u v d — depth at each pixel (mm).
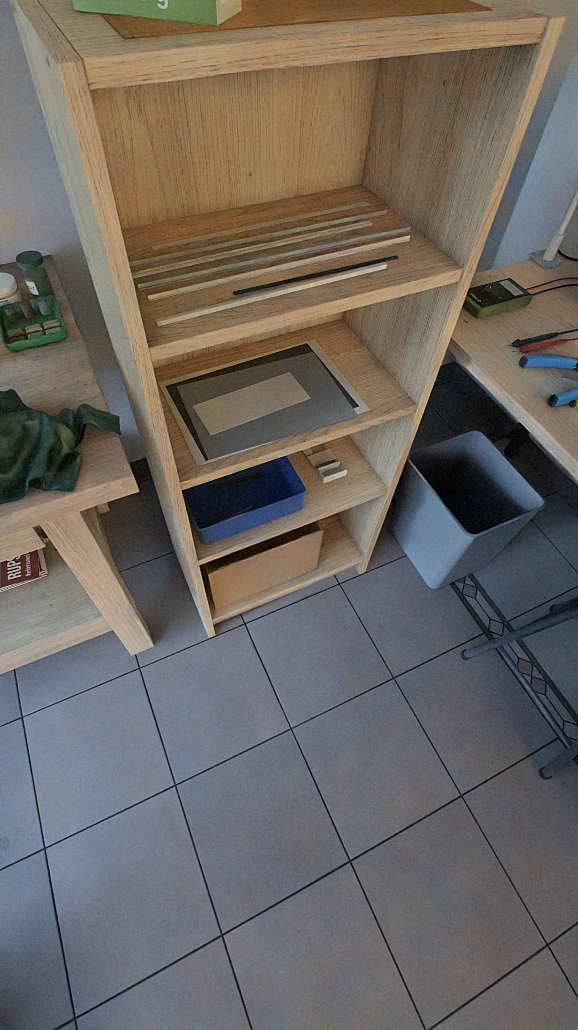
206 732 1211
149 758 1175
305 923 1009
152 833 1090
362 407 895
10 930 989
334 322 1039
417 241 729
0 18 735
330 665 1312
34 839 1078
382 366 963
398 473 1075
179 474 800
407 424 957
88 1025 914
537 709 1261
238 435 845
